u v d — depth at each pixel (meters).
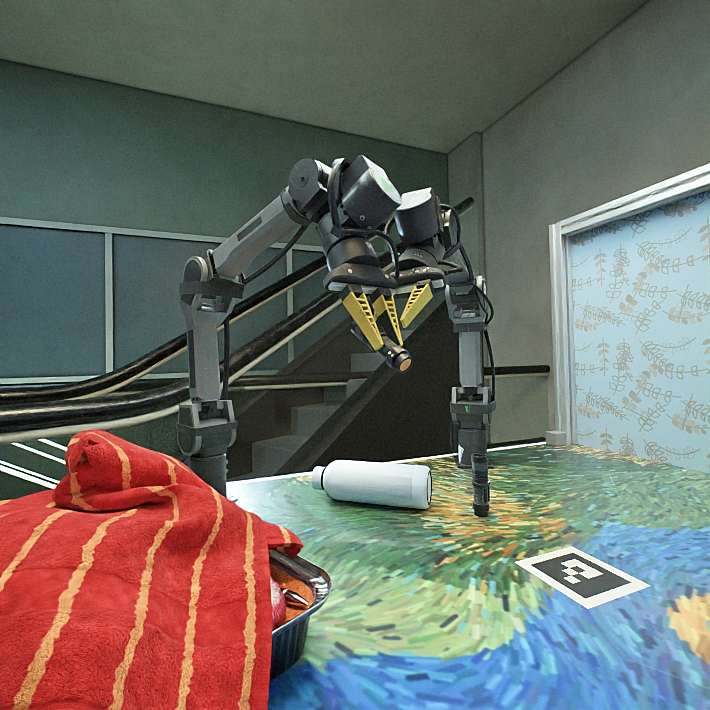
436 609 0.398
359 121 4.633
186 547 0.312
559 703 0.289
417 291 0.515
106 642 0.217
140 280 3.970
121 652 0.219
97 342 3.814
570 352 1.112
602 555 0.498
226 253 0.643
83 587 0.240
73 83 3.782
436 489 0.756
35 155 3.652
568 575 0.454
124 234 3.907
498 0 3.086
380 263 2.441
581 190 3.672
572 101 3.749
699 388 0.836
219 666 0.253
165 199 4.060
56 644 0.207
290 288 3.192
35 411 1.142
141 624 0.238
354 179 0.487
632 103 3.239
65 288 3.728
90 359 3.788
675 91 2.950
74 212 3.755
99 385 2.117
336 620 0.385
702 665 0.321
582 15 3.239
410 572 0.468
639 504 0.661
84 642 0.212
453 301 0.899
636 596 0.413
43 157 3.675
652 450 0.925
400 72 3.847
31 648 0.205
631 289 0.966
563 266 1.109
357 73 3.849
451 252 0.696
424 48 3.553
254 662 0.265
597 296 1.050
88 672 0.203
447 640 0.355
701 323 0.832
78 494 0.348
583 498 0.694
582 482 0.779
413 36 3.417
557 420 1.125
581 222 1.049
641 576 0.450
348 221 0.494
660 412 0.908
